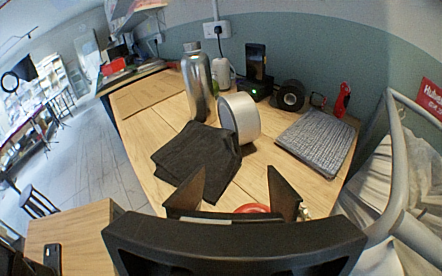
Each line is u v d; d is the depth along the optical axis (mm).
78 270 130
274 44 501
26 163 1556
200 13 680
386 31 172
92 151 1598
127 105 602
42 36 1990
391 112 156
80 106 3230
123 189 1144
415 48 114
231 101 285
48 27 1892
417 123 186
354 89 349
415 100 164
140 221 50
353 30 256
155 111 531
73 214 224
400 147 99
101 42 3735
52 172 1337
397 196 67
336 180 241
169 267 53
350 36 275
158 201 260
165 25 994
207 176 277
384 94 223
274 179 107
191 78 338
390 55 198
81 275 124
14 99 1837
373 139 350
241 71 711
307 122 354
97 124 2148
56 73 2910
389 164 213
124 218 50
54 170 1366
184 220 60
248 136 296
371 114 330
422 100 141
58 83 3129
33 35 1533
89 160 1470
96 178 1249
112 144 1657
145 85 779
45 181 1204
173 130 426
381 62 233
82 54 5776
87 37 5493
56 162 1497
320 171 259
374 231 74
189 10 723
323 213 201
